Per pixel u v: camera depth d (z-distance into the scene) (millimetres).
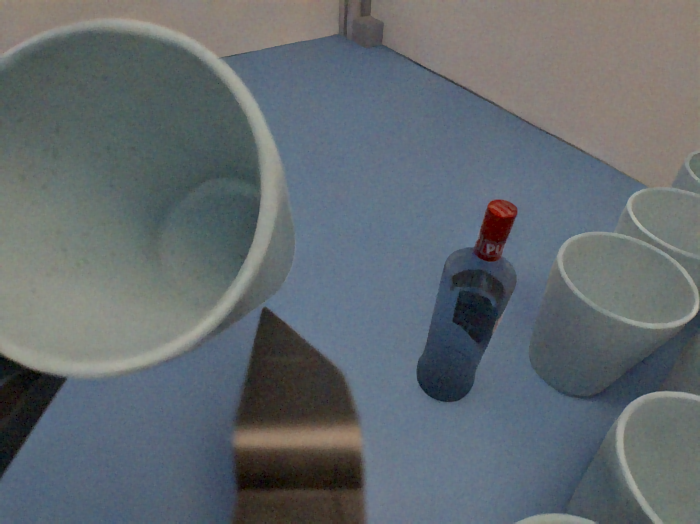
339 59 746
